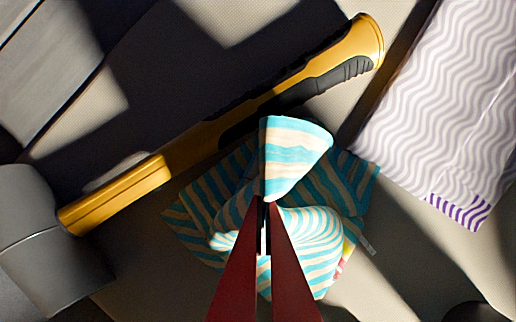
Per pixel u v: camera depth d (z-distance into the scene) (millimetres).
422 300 322
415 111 276
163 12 266
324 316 324
